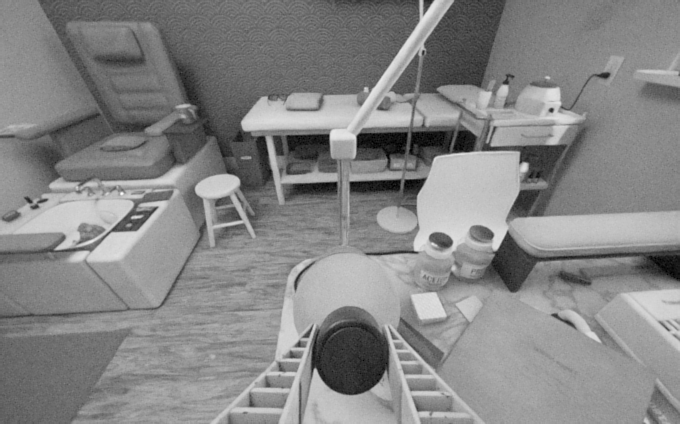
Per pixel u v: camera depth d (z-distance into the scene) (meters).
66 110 1.846
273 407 0.088
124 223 1.238
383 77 0.259
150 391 1.021
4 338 1.190
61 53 1.828
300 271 0.540
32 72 1.644
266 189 2.234
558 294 0.499
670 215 0.475
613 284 0.517
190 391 1.020
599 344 0.377
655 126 1.027
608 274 0.534
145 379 1.055
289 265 1.542
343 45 1.953
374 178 1.949
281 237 1.740
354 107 1.797
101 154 1.511
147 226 1.247
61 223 1.388
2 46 1.498
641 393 0.329
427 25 0.232
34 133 1.360
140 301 1.257
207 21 1.812
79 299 1.217
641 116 1.072
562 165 1.450
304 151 2.180
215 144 2.067
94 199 1.426
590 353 0.373
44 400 0.993
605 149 1.219
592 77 1.265
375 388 0.323
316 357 0.116
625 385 0.339
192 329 1.225
